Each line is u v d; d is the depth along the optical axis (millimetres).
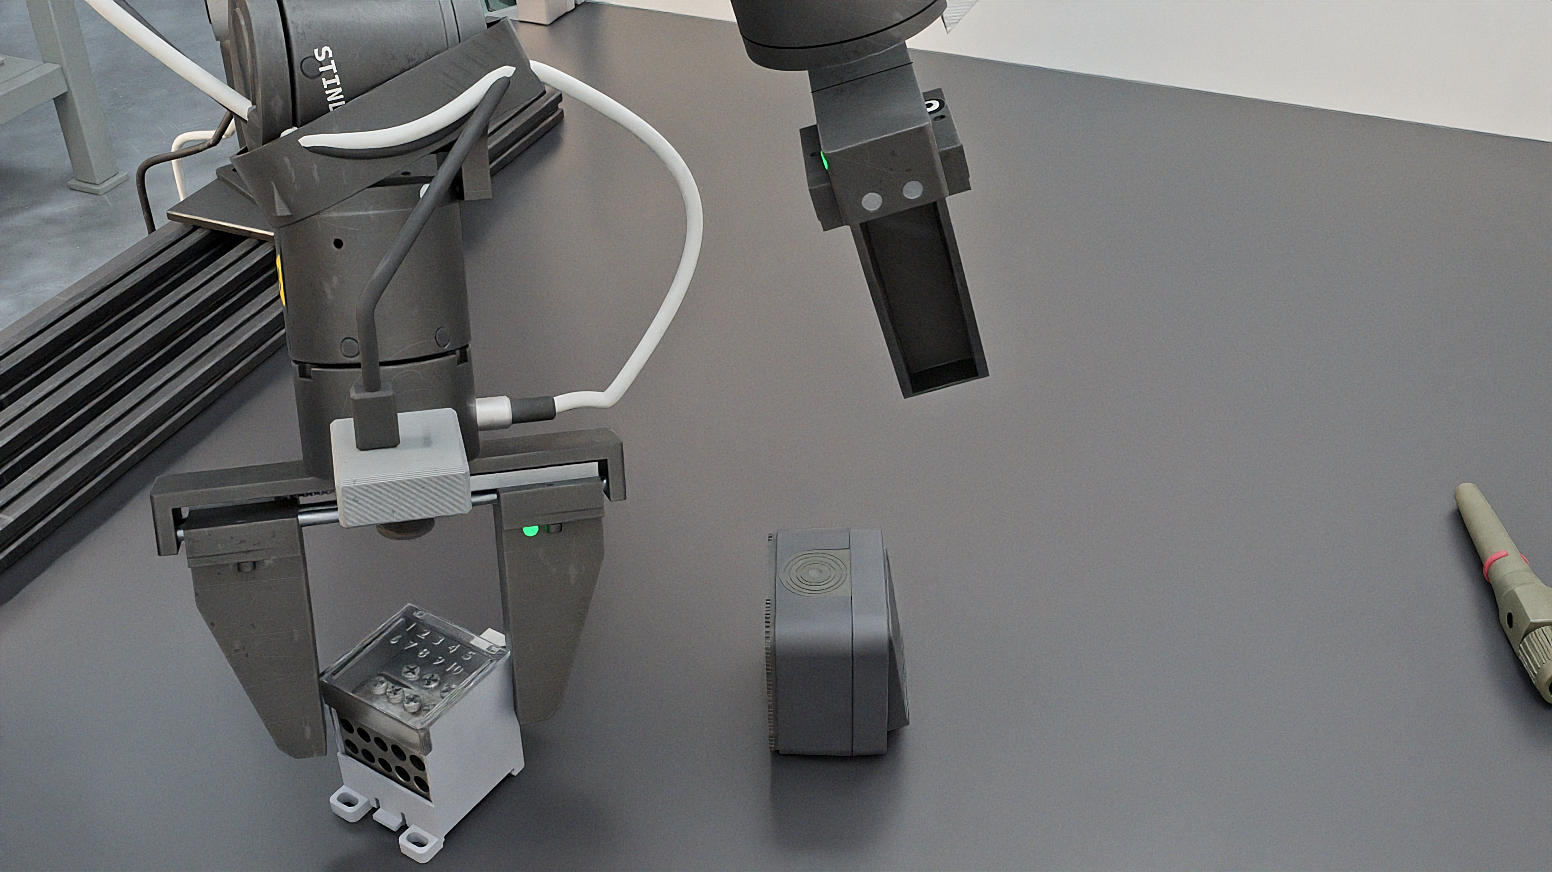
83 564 652
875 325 812
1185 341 800
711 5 1173
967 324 406
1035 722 579
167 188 2542
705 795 549
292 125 459
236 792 550
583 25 1168
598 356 787
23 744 568
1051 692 591
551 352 790
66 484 670
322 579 644
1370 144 998
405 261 471
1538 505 688
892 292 423
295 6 449
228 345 756
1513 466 711
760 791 551
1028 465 711
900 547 662
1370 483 701
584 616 527
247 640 497
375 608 630
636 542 665
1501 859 527
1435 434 732
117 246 2379
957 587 641
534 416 516
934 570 650
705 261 868
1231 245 885
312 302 472
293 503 503
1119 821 540
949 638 616
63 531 670
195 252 847
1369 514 682
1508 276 857
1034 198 934
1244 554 659
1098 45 1078
